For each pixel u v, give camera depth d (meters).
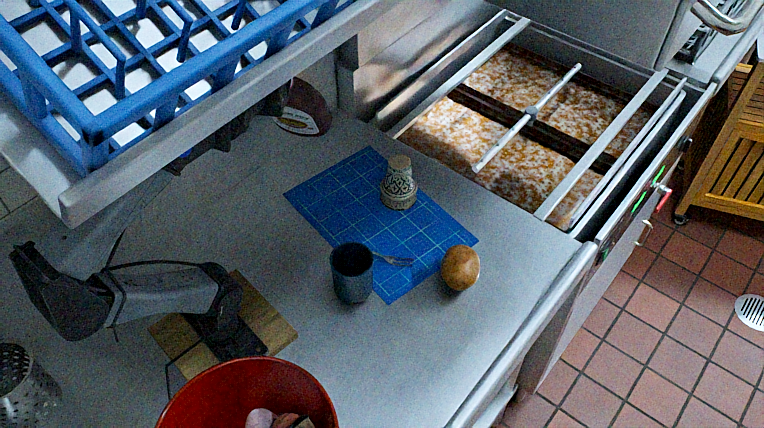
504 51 1.837
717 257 2.317
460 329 1.140
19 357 1.019
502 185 1.493
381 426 1.024
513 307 1.170
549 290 1.165
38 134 0.480
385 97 1.586
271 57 0.531
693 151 2.429
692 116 1.486
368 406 1.046
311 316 1.157
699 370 2.026
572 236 1.316
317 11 0.621
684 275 2.265
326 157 1.425
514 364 1.086
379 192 1.352
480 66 1.791
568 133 1.610
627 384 1.995
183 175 1.221
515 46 1.828
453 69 1.755
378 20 1.393
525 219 1.307
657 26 0.896
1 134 0.470
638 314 2.161
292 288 1.197
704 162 2.163
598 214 1.429
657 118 1.520
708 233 2.390
